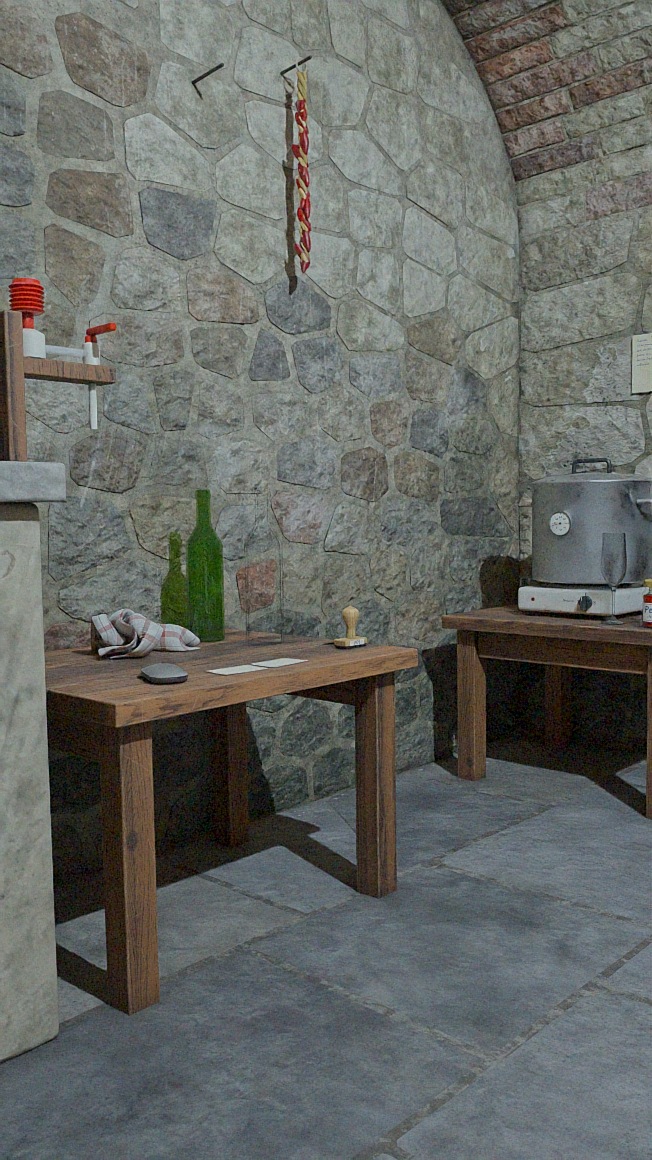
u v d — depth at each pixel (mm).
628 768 2607
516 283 2922
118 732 1320
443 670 2727
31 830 1246
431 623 2673
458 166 2683
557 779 2507
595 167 2719
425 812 2249
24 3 1714
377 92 2422
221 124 2054
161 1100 1150
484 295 2803
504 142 2848
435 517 2666
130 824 1336
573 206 2788
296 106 2135
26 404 1746
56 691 1379
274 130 2165
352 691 1778
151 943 1371
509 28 2587
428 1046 1258
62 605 1815
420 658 2641
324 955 1524
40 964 1263
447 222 2654
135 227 1908
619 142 2643
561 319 2840
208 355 2052
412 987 1416
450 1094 1154
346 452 2391
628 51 2489
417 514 2606
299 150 2135
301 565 2287
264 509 2194
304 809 2285
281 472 2223
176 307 1985
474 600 2818
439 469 2677
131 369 1914
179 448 2007
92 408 1457
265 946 1559
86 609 1852
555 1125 1090
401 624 2576
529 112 2744
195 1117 1116
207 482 2065
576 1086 1164
